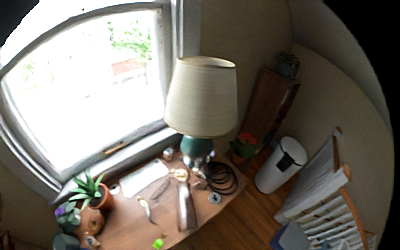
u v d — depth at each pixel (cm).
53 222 50.5
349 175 33.1
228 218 123.9
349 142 60.2
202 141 50.2
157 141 64.0
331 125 80.6
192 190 58.8
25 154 23.9
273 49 64.9
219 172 63.7
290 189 139.6
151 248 43.2
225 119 34.8
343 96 47.3
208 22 32.7
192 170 65.3
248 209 128.5
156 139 64.4
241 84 77.9
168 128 69.6
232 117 36.2
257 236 109.3
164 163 67.9
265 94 83.9
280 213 108.4
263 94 85.4
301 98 105.4
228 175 62.8
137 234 46.3
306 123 115.4
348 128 56.5
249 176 154.2
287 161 86.1
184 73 28.1
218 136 37.4
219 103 31.1
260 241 105.4
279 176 107.1
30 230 35.8
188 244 109.3
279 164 99.8
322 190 58.0
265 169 124.5
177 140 77.4
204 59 35.5
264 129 102.8
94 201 45.2
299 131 130.6
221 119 34.3
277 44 61.7
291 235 82.9
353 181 60.8
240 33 42.9
